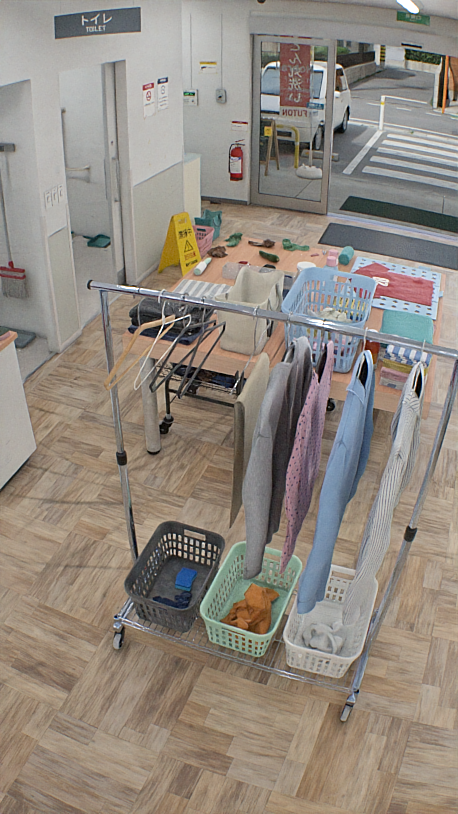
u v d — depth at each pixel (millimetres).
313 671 2149
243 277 3030
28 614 2578
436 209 7296
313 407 1639
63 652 2425
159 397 3920
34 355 4345
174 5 4441
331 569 2338
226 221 6588
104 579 2761
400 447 1399
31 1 2878
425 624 2517
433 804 1803
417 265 5713
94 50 3654
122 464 2108
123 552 2898
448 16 4605
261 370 1728
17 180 3811
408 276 3575
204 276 3554
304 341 1724
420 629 2498
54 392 3969
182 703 2245
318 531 1537
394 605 2616
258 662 2404
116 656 2422
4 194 3916
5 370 2926
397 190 7905
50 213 3804
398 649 2421
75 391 3977
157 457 3459
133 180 4724
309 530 3011
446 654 2376
